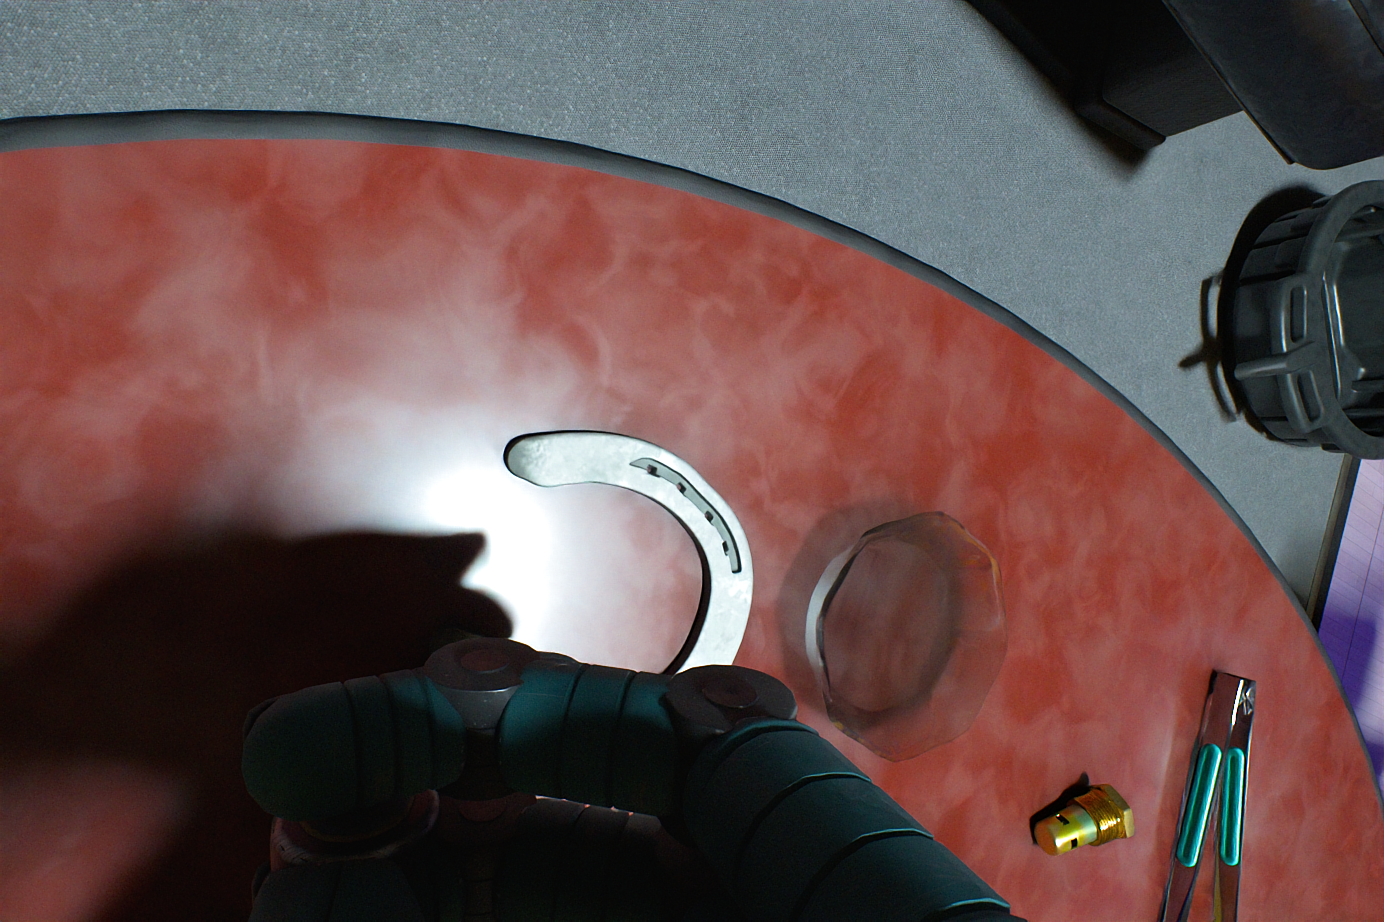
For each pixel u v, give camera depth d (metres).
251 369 0.275
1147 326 1.271
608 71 0.877
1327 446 1.315
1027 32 1.094
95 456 0.257
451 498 0.306
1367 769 0.595
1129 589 0.474
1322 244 1.201
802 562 0.374
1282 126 0.872
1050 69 1.137
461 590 0.308
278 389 0.279
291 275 0.280
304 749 0.145
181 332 0.266
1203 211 1.324
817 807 0.128
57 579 0.254
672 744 0.155
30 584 0.251
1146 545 0.479
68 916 0.258
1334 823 0.578
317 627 0.287
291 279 0.280
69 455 0.254
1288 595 0.545
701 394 0.349
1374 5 0.753
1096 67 1.149
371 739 0.151
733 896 0.134
